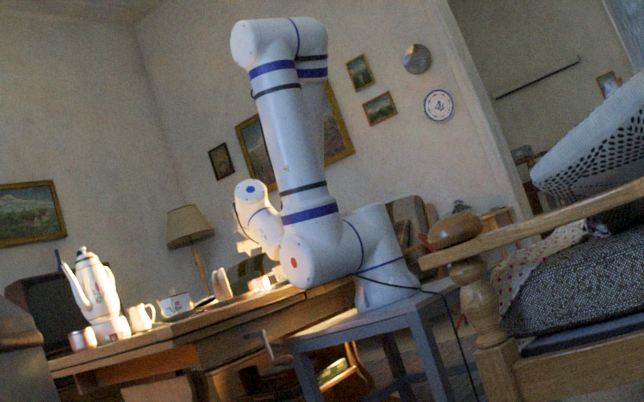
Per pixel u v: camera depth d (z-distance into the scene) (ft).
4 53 14.546
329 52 15.046
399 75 14.059
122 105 17.496
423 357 4.711
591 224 3.715
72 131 15.687
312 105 5.860
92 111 16.484
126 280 15.507
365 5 14.368
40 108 15.034
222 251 17.571
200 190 17.849
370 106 14.500
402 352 10.773
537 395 3.282
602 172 2.946
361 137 14.764
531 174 3.098
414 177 14.085
